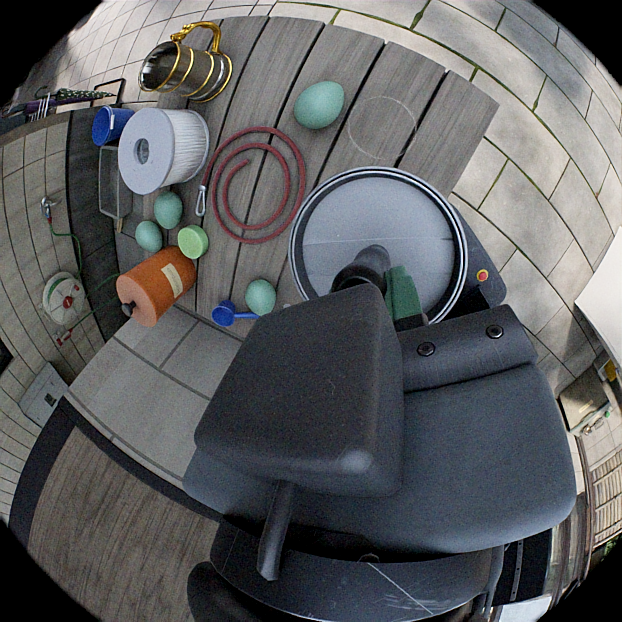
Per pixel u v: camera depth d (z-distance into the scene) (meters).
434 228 0.128
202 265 0.458
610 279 0.515
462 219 0.605
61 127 0.344
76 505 0.149
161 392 0.434
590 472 0.632
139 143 0.237
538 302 0.900
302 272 0.170
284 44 0.176
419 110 0.215
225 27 0.145
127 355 0.446
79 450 0.237
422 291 0.149
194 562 0.205
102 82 0.471
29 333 0.641
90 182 0.803
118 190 0.894
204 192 0.352
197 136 0.264
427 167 0.265
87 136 0.568
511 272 0.869
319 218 0.152
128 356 0.446
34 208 0.454
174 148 0.230
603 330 0.538
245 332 0.555
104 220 1.095
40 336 0.753
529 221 0.699
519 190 0.642
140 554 0.161
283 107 0.256
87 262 1.086
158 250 0.421
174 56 0.141
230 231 0.392
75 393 0.308
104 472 0.244
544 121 0.389
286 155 0.298
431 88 0.188
